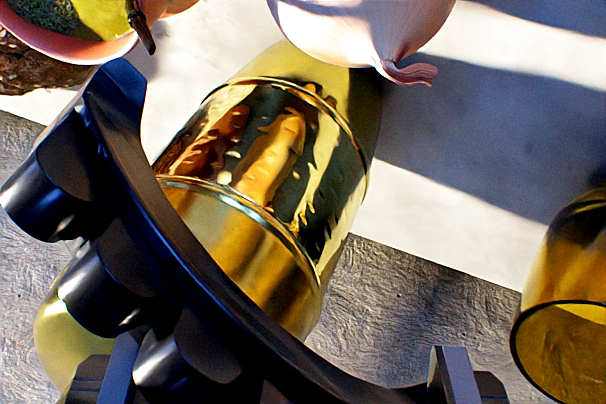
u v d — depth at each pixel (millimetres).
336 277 779
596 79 508
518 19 503
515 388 729
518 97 532
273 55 538
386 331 752
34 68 604
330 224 490
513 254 603
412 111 563
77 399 229
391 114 570
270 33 564
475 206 590
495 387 241
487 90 536
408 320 759
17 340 733
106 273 221
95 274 222
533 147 548
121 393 224
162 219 240
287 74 520
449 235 612
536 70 517
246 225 456
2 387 710
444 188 590
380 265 787
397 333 752
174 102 625
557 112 529
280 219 467
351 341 746
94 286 223
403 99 560
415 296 772
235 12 564
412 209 610
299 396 239
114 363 234
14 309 748
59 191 228
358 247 797
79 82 629
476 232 603
